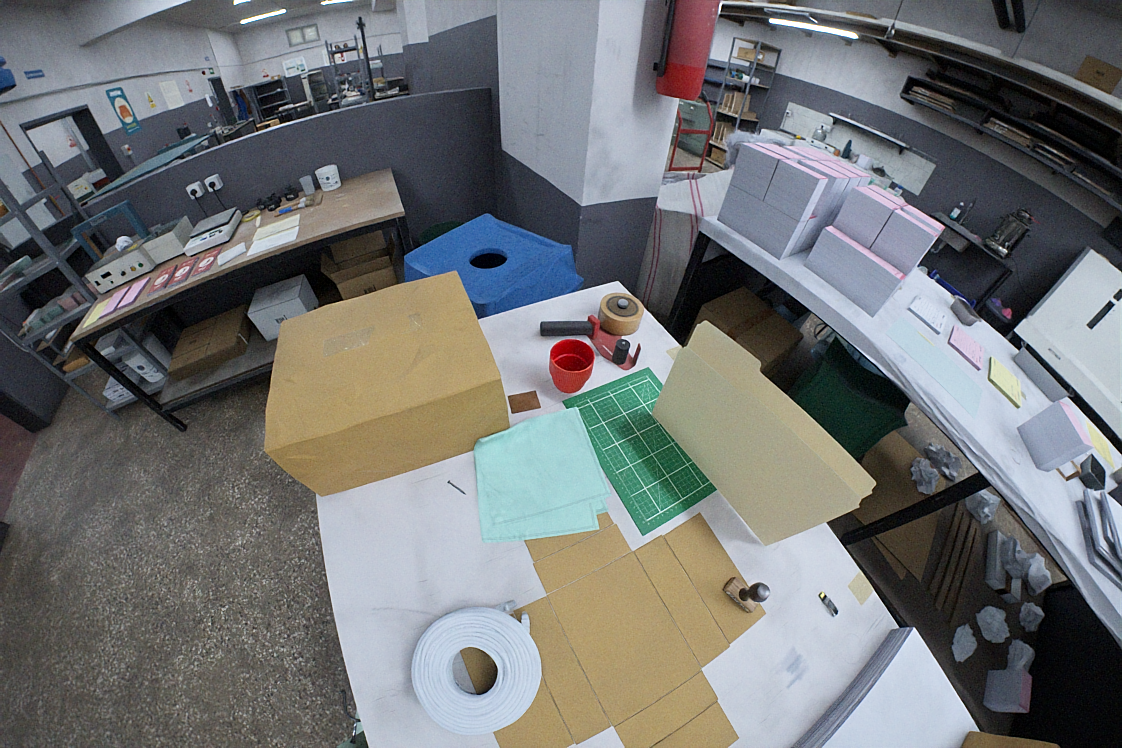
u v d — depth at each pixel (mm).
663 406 598
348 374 477
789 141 3478
